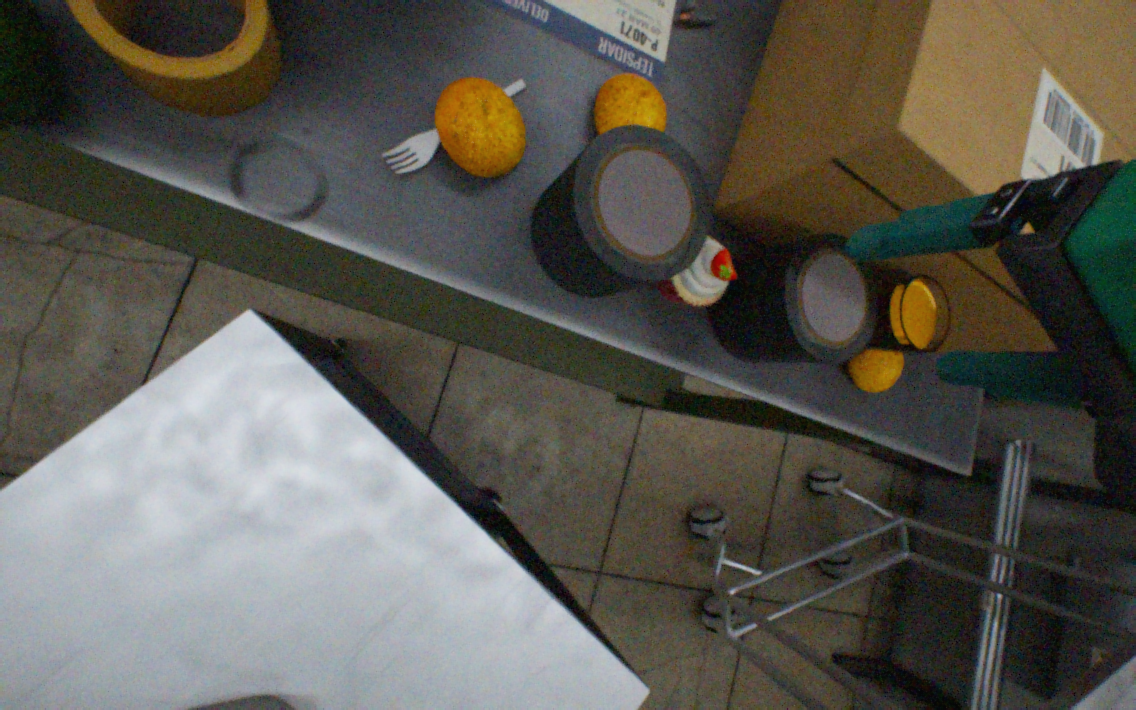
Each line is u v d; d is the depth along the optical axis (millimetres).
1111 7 428
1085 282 170
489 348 1065
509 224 412
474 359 1290
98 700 364
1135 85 441
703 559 1555
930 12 327
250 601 403
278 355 417
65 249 977
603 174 335
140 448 379
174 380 388
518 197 416
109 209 820
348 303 959
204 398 396
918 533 1930
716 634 1565
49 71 272
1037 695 1491
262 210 342
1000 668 1500
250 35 302
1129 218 154
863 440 719
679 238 358
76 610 361
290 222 349
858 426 569
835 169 372
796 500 1717
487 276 403
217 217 879
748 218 481
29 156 783
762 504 1656
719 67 506
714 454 1585
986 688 1472
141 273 1023
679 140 483
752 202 452
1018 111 365
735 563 1331
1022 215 192
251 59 303
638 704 541
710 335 490
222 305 1077
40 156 788
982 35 349
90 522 366
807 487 1739
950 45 334
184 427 390
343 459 434
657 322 466
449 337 1033
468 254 398
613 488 1438
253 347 410
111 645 368
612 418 1444
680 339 476
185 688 385
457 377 1271
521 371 1339
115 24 300
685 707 1510
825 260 416
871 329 436
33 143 786
